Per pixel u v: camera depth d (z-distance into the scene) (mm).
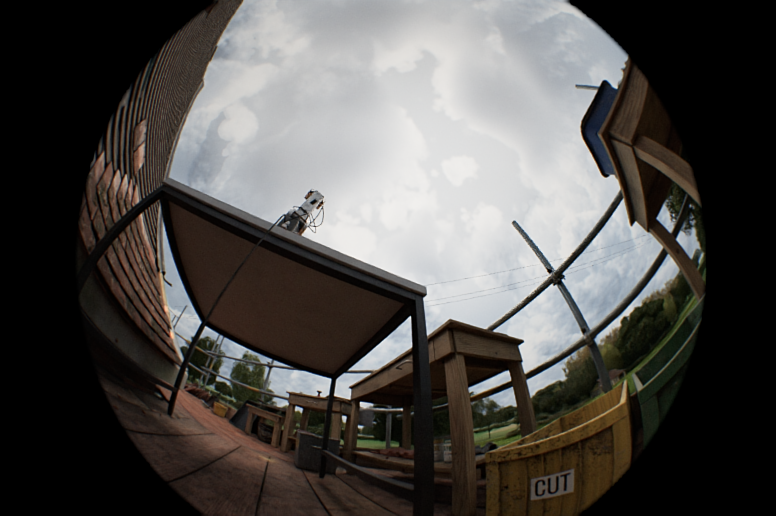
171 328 766
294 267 580
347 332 814
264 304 723
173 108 642
